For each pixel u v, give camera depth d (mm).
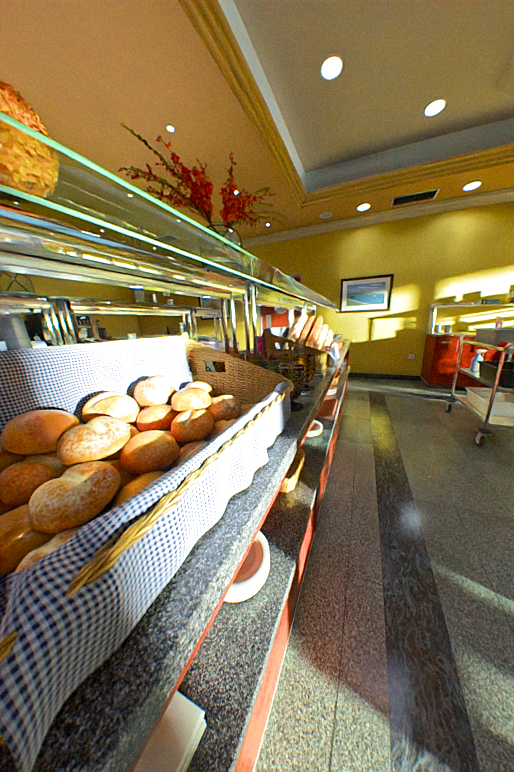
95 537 166
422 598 844
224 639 449
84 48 1231
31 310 1583
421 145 2576
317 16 1410
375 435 2129
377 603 839
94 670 143
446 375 3277
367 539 1105
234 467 329
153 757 285
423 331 3727
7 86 332
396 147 2620
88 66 1328
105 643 147
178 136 1926
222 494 296
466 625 751
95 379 452
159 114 1704
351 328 4167
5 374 328
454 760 484
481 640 707
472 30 1468
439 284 3476
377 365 4156
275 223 3772
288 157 2377
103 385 469
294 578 748
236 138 1981
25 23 1082
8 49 1186
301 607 840
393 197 3042
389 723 557
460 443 1918
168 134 1899
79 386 433
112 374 491
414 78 1822
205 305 5298
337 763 498
